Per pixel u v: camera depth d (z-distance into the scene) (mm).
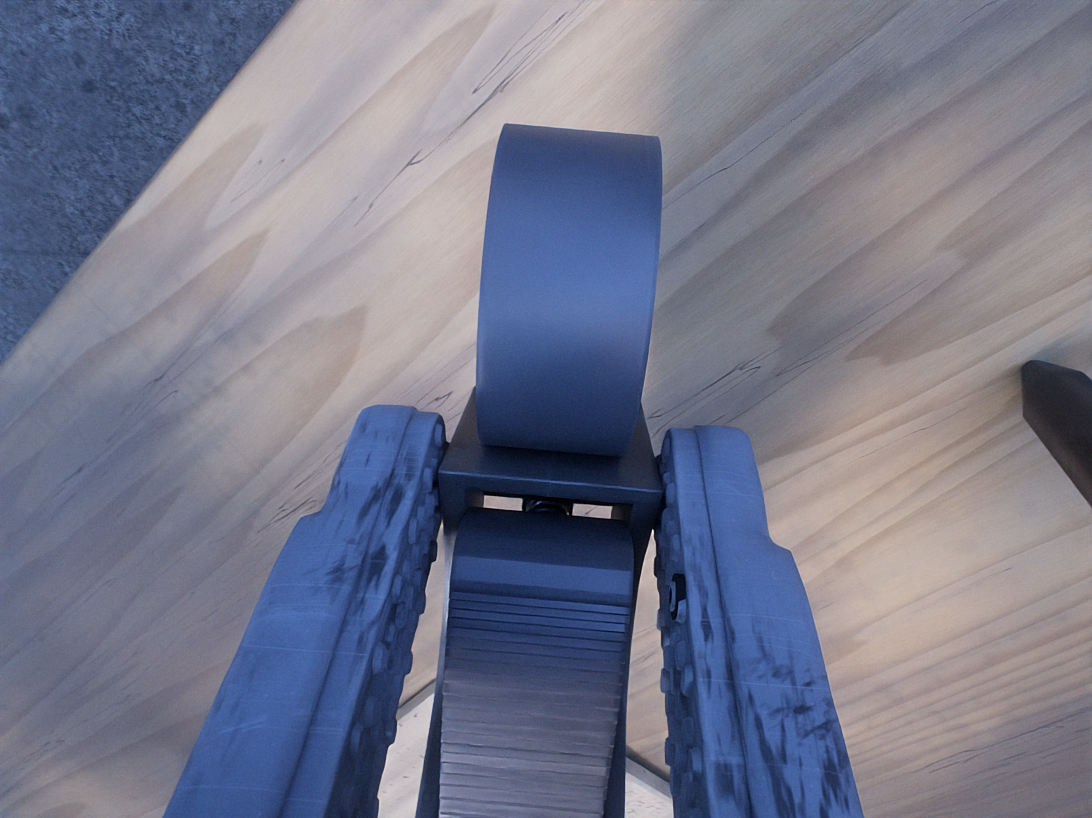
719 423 217
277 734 65
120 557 267
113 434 238
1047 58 162
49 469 248
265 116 182
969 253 185
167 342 219
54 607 285
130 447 240
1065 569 234
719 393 212
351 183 189
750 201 183
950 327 195
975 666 259
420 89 176
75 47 1049
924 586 242
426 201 190
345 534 83
